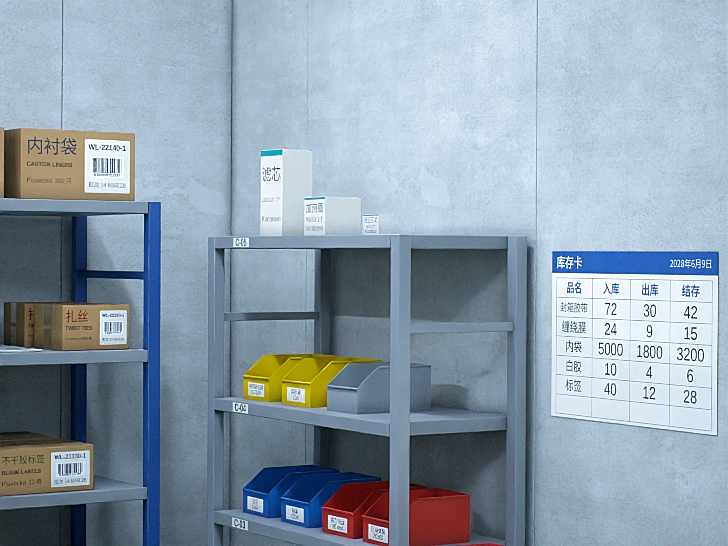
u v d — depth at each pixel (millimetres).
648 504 4343
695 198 4208
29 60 5677
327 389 4887
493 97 4858
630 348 4395
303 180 5174
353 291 5441
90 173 5209
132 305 5879
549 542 4659
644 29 4355
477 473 4919
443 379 5052
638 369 4371
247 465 5983
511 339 4703
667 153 4288
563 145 4612
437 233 5076
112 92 5832
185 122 5976
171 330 5956
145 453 5290
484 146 4892
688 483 4227
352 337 5445
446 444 5040
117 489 5227
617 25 4437
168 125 5943
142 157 5893
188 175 5984
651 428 4335
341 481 5019
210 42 6024
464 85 4969
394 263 4505
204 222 6018
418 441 5154
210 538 5313
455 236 4629
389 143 5278
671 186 4276
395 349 4501
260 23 5911
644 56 4355
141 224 5893
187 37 5977
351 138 5450
